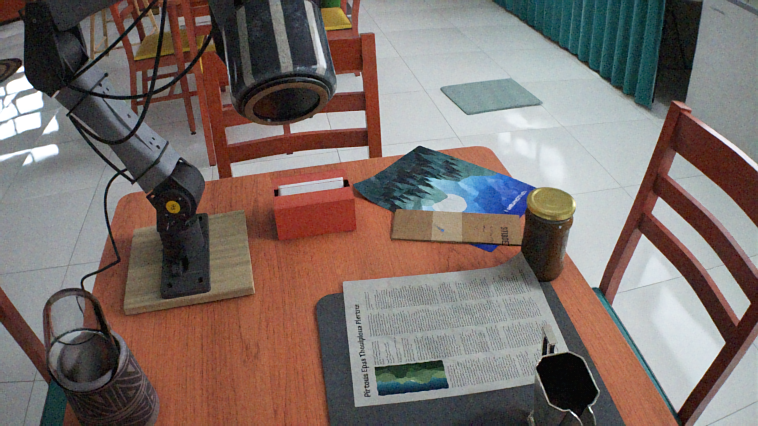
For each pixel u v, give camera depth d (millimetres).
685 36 3350
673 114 937
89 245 2129
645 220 1039
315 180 917
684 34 3355
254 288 799
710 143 856
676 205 956
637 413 584
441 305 753
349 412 617
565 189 2327
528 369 652
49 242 2153
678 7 3346
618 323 1094
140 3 5131
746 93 2222
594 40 3331
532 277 769
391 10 4716
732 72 2294
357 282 796
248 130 2887
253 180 1040
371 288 786
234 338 720
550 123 2841
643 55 2831
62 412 940
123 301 780
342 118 2947
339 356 687
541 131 2768
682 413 876
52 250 2107
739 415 1316
